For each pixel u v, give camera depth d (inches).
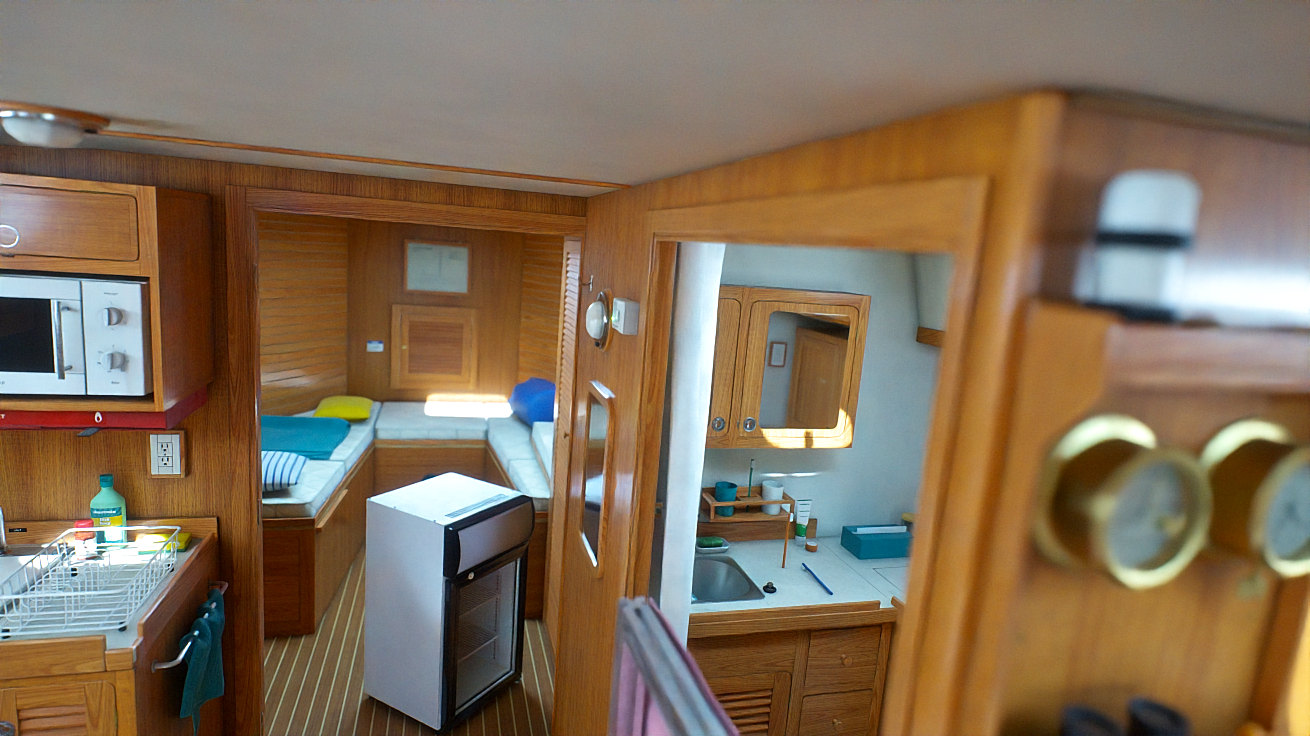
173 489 79.61
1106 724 22.31
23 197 58.78
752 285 92.13
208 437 79.61
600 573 71.78
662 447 64.51
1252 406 23.94
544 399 172.50
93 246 60.69
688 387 60.88
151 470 77.86
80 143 66.87
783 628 78.39
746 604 80.52
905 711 24.79
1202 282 22.82
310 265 177.11
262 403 168.07
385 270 192.31
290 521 122.03
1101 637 23.98
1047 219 20.77
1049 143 20.13
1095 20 14.81
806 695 82.54
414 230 192.47
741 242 40.12
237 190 75.77
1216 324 20.48
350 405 173.04
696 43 18.74
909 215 25.32
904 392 101.63
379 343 195.23
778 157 36.27
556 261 192.63
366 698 110.48
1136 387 22.39
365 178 79.19
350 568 151.69
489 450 174.43
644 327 58.56
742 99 25.04
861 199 28.29
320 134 45.00
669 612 63.59
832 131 29.79
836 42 17.70
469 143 43.50
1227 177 22.31
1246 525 22.29
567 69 22.72
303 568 124.03
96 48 25.20
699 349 60.50
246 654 84.69
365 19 18.98
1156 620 24.56
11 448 74.71
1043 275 21.09
